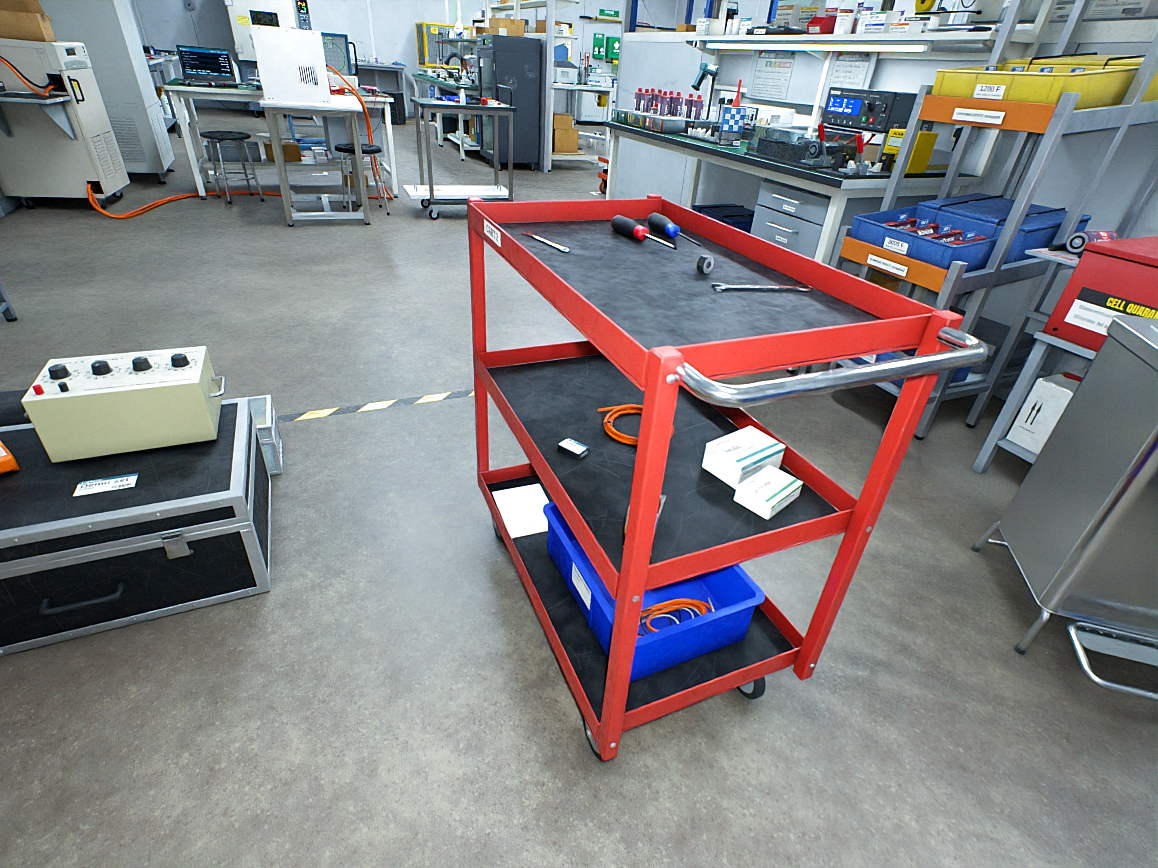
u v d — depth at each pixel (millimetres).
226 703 1167
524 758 1109
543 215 1230
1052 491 1379
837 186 2167
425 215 4668
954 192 2447
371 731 1135
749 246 1085
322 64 3668
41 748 1081
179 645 1270
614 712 897
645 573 754
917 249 1901
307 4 8763
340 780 1058
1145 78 1689
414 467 1853
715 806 1060
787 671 1306
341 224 4267
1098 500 1224
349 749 1104
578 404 1240
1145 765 1186
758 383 573
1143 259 1547
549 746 1130
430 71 8379
